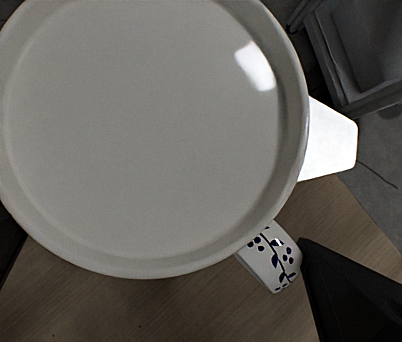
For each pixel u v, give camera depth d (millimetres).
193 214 92
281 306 206
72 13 92
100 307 192
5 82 87
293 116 95
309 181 215
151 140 92
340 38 879
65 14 92
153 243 90
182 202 92
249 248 108
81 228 88
